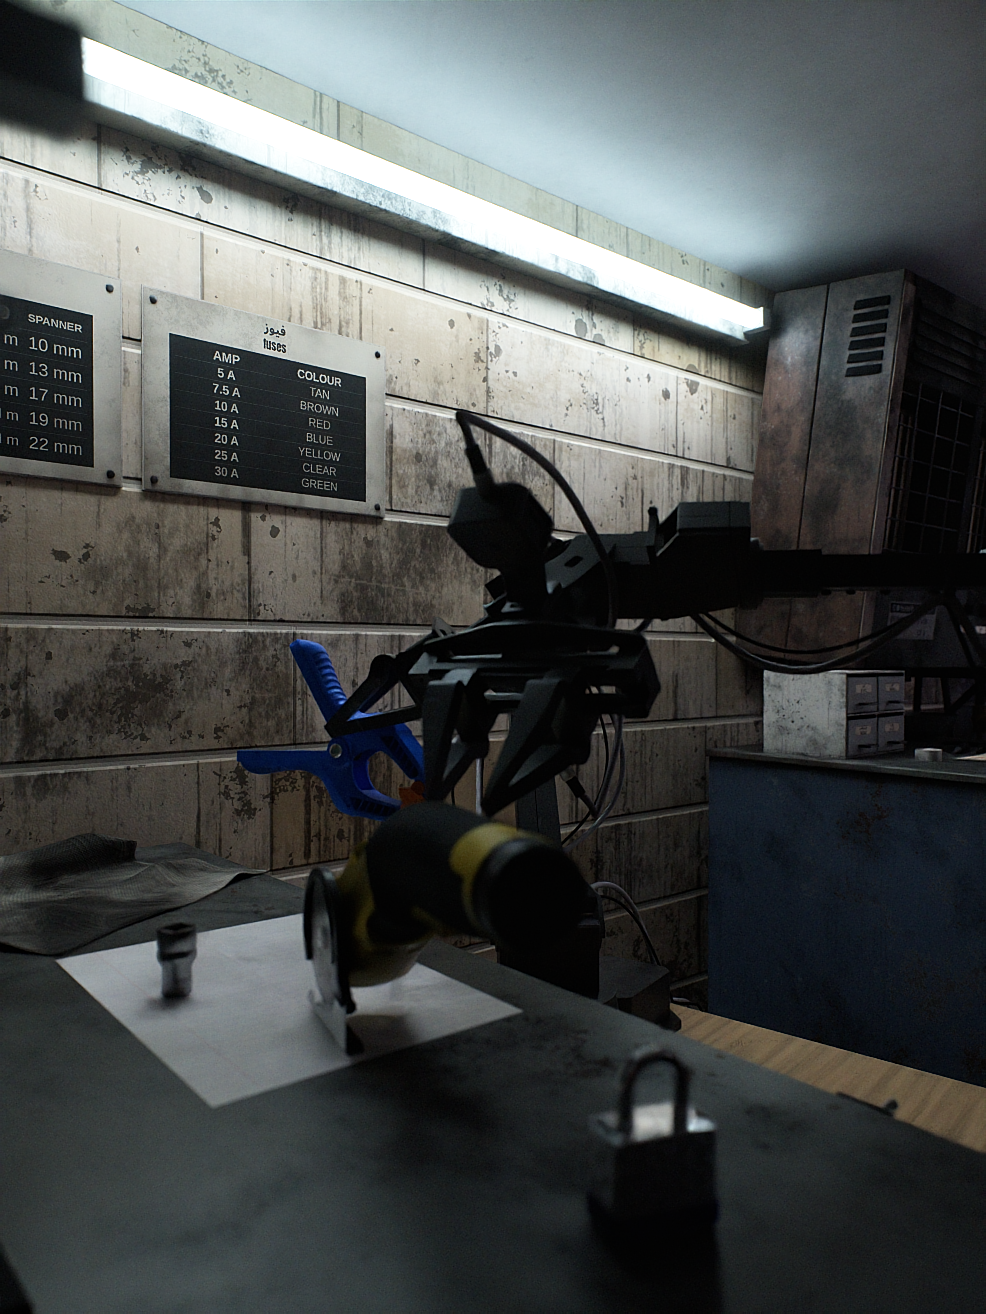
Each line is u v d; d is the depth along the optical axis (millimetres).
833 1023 1345
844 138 1212
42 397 921
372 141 1161
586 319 1403
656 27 1000
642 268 1375
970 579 569
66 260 937
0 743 903
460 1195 348
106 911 708
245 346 1055
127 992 553
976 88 1108
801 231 1475
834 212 1412
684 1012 1013
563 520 1377
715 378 1603
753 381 1673
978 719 2178
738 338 1586
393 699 1190
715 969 1498
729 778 1476
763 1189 353
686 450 1556
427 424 1219
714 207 1396
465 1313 287
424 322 1214
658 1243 321
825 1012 1354
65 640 939
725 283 1617
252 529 1065
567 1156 375
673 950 1549
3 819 905
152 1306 290
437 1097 424
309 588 1112
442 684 543
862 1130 397
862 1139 390
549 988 562
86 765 953
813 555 586
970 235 1491
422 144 1209
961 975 1210
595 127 1186
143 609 988
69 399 937
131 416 978
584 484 1404
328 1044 480
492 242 1240
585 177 1309
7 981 573
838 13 979
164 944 541
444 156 1232
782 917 1406
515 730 499
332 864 1136
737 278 1639
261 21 993
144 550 988
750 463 1670
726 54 1044
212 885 801
